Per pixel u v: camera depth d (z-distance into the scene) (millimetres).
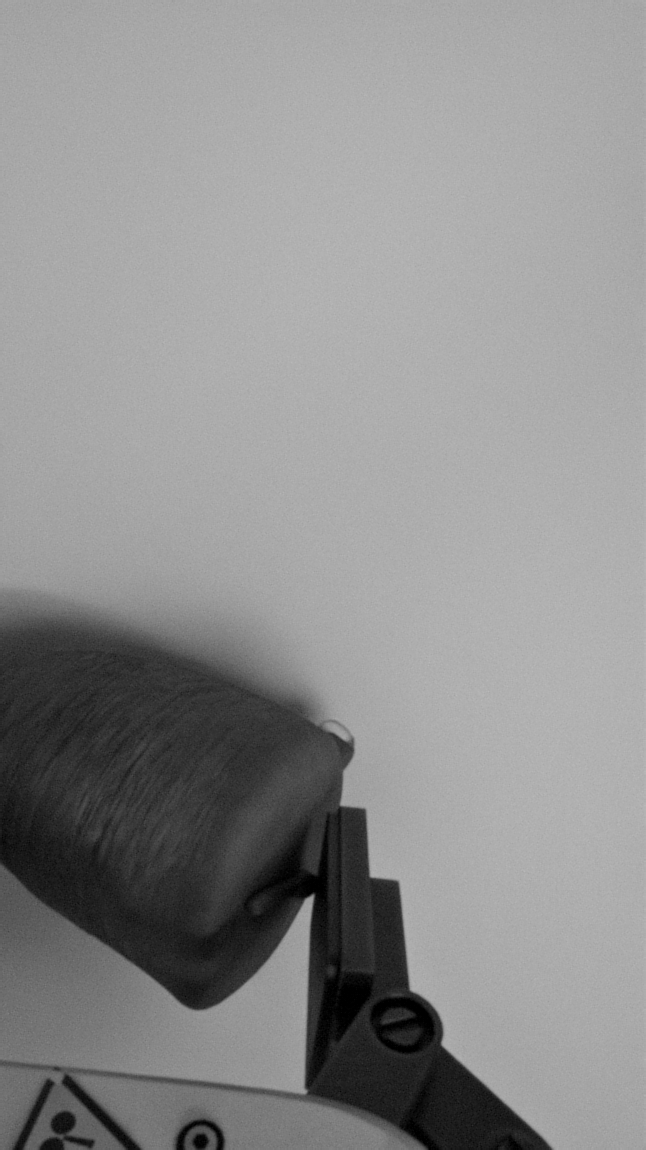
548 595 219
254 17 215
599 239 220
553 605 219
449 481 217
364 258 216
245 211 215
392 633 216
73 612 212
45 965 211
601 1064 219
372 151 217
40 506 211
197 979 138
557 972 219
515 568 218
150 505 213
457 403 218
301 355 215
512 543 218
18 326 211
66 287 212
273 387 215
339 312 216
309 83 216
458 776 217
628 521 220
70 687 164
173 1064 213
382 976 134
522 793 218
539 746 219
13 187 211
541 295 219
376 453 216
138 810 142
